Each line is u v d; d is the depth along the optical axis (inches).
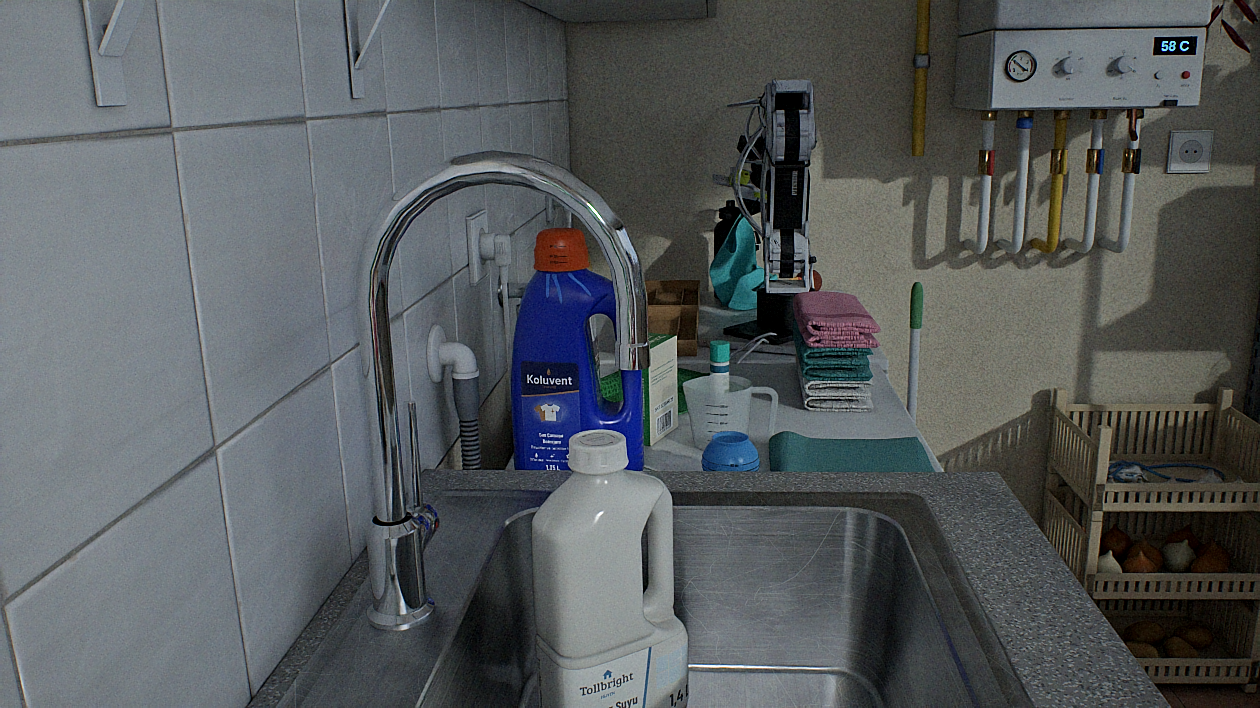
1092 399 90.11
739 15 84.05
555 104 79.78
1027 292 88.11
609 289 43.52
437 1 45.27
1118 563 87.84
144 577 21.59
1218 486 78.75
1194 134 83.27
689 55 85.20
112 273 20.50
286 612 28.91
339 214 33.28
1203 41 71.22
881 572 37.12
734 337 69.97
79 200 19.39
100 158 20.07
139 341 21.49
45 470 18.35
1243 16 80.92
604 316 80.12
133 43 21.23
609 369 64.80
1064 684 26.26
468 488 40.65
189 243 23.67
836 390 55.35
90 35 19.46
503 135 59.74
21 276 17.71
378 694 26.50
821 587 38.30
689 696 37.47
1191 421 88.97
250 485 26.71
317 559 31.26
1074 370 89.56
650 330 74.57
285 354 29.00
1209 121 83.24
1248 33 81.22
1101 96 72.75
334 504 32.72
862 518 37.49
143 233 21.65
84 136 19.65
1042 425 91.09
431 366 43.61
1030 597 30.82
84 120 19.54
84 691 19.40
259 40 27.30
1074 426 84.08
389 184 38.50
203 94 24.25
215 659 24.68
